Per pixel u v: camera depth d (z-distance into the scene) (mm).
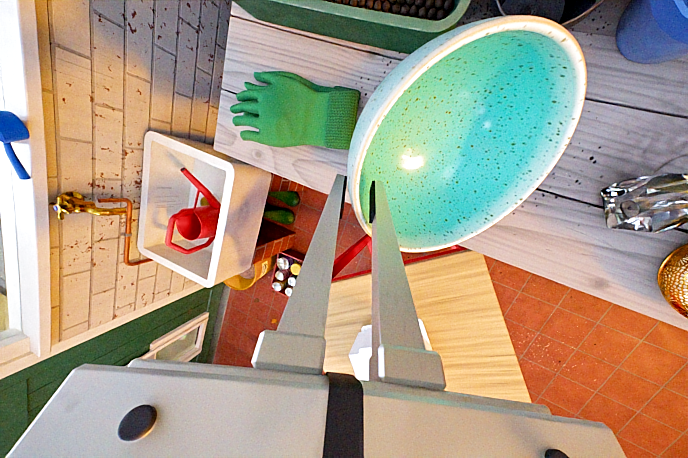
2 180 711
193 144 885
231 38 435
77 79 697
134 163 890
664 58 264
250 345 1782
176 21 849
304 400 61
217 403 59
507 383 455
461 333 463
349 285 516
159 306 1239
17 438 977
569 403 1200
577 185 327
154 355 1400
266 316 1683
